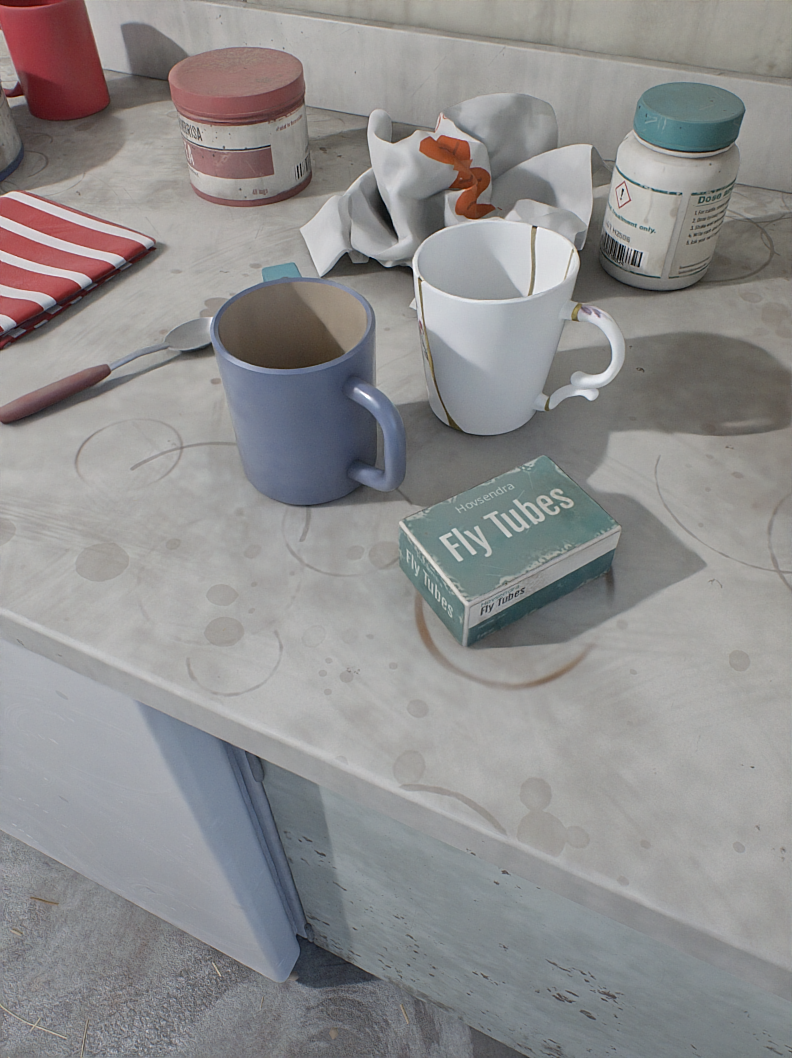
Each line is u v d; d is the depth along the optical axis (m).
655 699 0.365
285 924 0.959
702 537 0.427
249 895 0.801
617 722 0.358
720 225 0.557
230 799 0.674
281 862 0.874
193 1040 1.054
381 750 0.351
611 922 0.552
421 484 0.457
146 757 0.575
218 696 0.370
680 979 0.570
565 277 0.443
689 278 0.573
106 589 0.412
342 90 0.778
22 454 0.479
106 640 0.391
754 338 0.541
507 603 0.374
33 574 0.419
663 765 0.344
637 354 0.532
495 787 0.339
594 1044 0.789
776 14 0.607
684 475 0.458
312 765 0.361
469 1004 0.900
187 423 0.495
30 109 0.798
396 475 0.402
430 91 0.742
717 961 0.316
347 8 0.741
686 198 0.525
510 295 0.485
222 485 0.459
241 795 0.699
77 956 1.122
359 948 0.945
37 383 0.523
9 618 0.404
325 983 1.095
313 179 0.703
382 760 0.348
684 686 0.369
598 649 0.383
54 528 0.440
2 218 0.646
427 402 0.504
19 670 0.562
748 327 0.549
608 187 0.684
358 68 0.756
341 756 0.349
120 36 0.843
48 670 0.532
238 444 0.438
